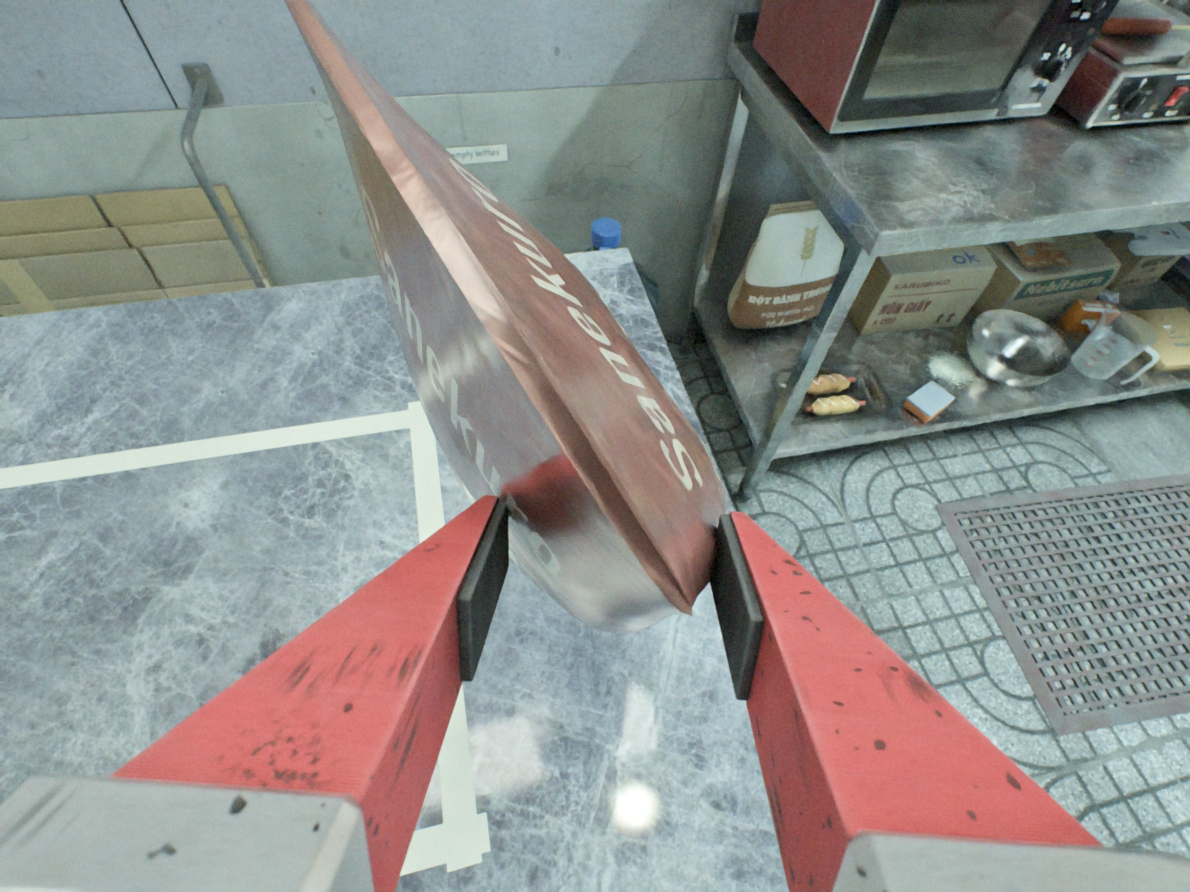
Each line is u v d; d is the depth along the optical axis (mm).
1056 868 51
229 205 1183
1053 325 1640
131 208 1147
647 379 134
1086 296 1629
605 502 72
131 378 601
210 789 53
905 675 76
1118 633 1353
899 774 62
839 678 75
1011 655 1311
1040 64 905
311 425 579
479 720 437
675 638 479
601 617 113
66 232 1145
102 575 485
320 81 1055
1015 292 1523
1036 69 910
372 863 60
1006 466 1605
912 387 1482
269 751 60
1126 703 1265
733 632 98
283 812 51
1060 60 893
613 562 81
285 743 61
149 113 1037
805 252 1365
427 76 1087
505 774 418
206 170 1133
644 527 69
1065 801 1153
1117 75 917
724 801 415
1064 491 1563
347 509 530
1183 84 948
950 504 1523
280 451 561
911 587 1392
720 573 112
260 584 487
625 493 69
